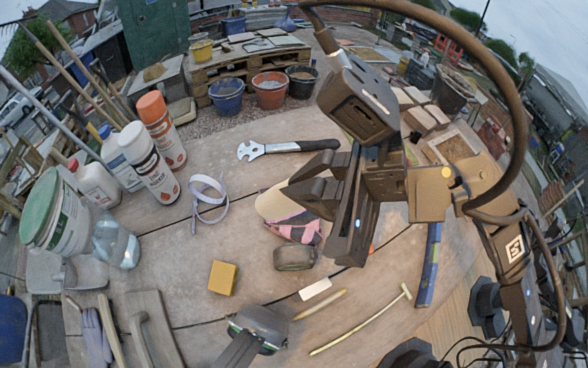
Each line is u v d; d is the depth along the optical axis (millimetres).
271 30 1983
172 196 399
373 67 2623
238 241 390
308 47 1775
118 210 389
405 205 455
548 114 2900
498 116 2044
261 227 410
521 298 59
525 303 53
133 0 1273
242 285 342
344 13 4154
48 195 186
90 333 167
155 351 211
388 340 279
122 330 222
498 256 91
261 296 333
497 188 54
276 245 392
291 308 324
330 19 4235
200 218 395
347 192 172
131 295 269
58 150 375
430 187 128
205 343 262
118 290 277
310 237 363
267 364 252
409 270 366
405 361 292
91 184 293
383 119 99
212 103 1869
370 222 170
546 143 3485
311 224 395
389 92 119
